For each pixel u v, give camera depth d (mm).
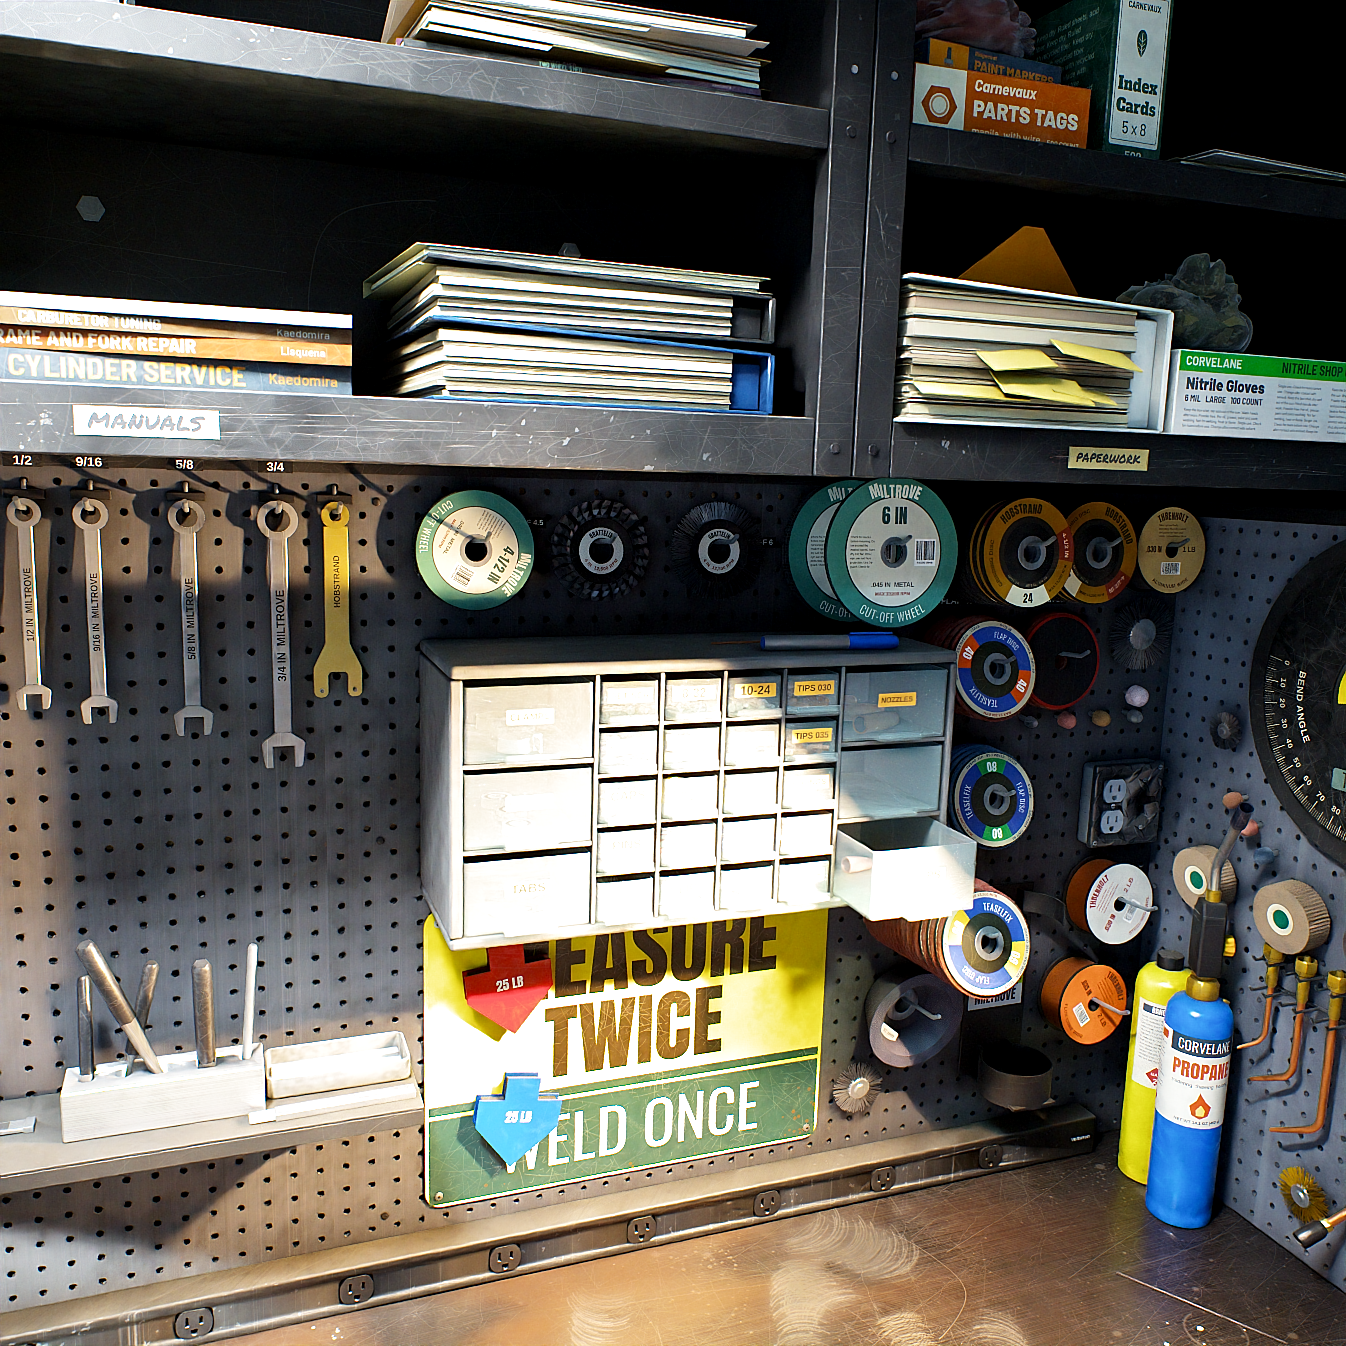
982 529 1239
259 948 1156
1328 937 1296
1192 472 1072
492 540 1144
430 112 892
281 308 1060
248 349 818
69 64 806
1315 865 1314
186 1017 1143
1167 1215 1397
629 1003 1306
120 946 1111
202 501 1071
